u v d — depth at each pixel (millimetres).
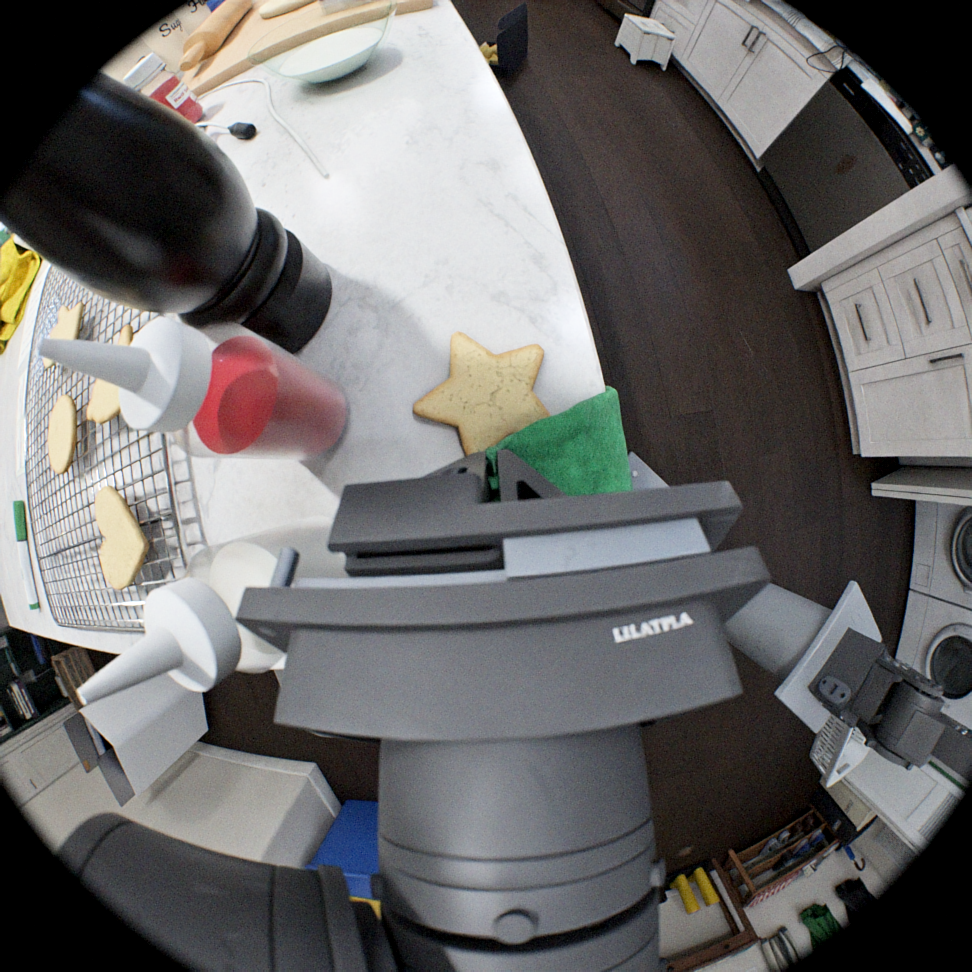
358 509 71
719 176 981
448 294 158
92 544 171
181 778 885
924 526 950
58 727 844
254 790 938
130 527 144
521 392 154
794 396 1035
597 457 147
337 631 56
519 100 980
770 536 1068
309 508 165
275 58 141
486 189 154
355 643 55
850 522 1055
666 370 1046
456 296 158
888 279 556
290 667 52
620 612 53
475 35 934
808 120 471
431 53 144
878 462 1035
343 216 156
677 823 1157
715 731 1117
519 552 63
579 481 143
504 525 65
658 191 1000
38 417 168
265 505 165
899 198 311
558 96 972
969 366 326
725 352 1036
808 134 523
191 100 116
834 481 1048
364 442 162
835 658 268
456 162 152
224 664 69
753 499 1062
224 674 70
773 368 1033
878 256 555
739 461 1056
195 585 73
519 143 151
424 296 158
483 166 152
